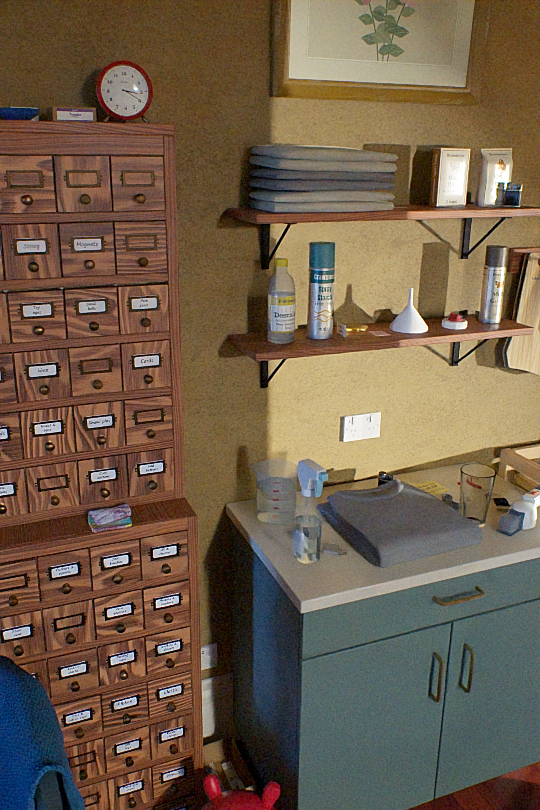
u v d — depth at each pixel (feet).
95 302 5.023
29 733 3.084
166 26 5.215
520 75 6.402
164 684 5.795
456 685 6.048
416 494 6.360
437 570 5.538
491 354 7.203
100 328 5.091
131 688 5.690
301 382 6.493
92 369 5.161
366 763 5.920
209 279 5.892
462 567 5.618
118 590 5.391
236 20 5.381
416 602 5.595
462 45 6.060
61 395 5.134
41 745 3.029
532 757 6.733
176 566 5.516
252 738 6.706
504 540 5.976
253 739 6.680
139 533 5.317
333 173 5.356
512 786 6.868
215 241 5.817
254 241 5.939
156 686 5.772
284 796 6.039
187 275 5.814
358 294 6.445
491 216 5.941
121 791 5.943
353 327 6.239
